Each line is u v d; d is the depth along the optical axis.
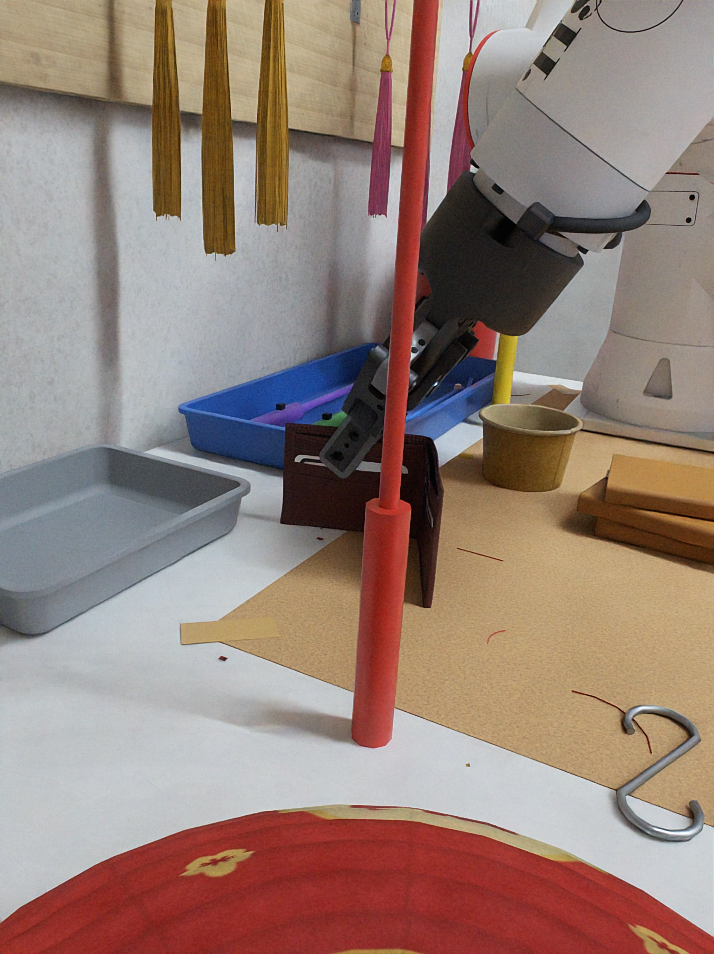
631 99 0.322
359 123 0.770
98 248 0.534
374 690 0.288
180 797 0.268
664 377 0.693
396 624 0.281
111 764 0.281
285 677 0.336
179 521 0.409
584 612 0.402
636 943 0.210
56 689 0.320
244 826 0.244
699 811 0.270
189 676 0.333
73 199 0.508
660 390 0.698
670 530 0.464
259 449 0.574
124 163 0.538
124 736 0.295
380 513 0.265
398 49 0.807
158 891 0.217
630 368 0.702
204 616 0.379
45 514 0.476
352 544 0.463
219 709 0.313
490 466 0.571
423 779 0.283
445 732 0.308
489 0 1.014
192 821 0.258
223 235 0.495
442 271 0.376
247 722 0.307
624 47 0.316
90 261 0.530
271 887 0.219
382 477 0.265
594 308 1.292
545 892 0.224
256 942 0.202
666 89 0.319
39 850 0.244
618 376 0.710
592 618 0.397
